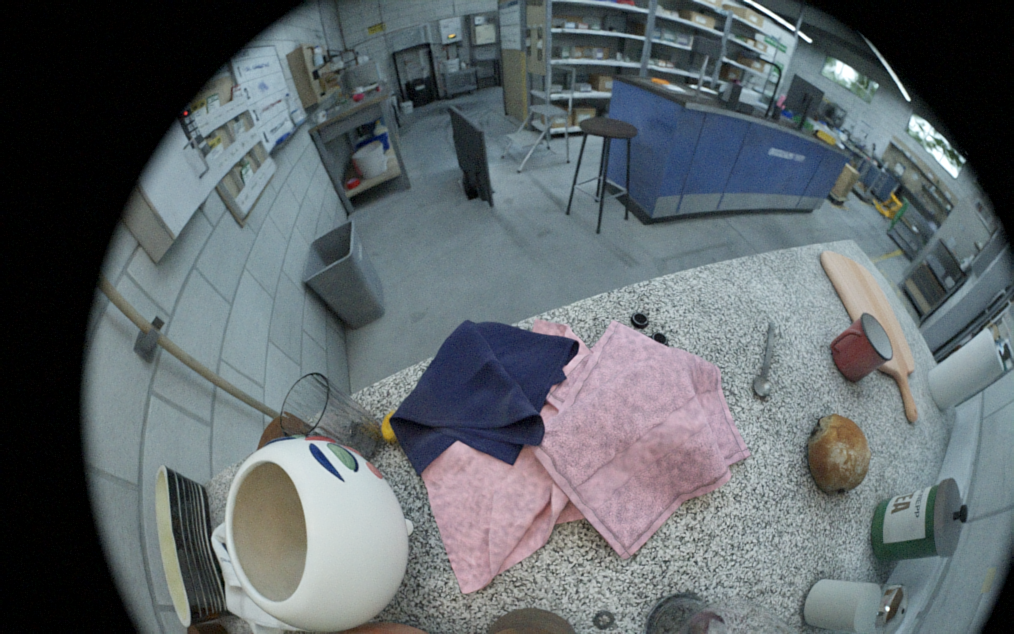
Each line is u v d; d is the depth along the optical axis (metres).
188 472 0.291
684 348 0.354
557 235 1.687
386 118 1.328
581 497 0.266
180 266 0.289
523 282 1.537
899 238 2.274
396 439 0.298
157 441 0.219
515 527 0.262
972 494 0.163
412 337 1.409
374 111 1.245
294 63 0.516
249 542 0.150
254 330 0.639
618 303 0.376
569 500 0.272
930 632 0.090
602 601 0.254
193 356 0.361
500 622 0.219
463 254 1.623
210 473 0.359
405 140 2.501
